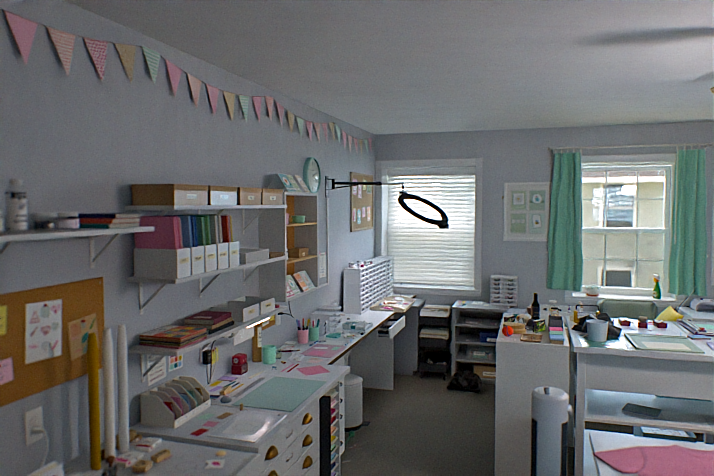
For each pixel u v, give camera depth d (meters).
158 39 2.535
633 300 5.177
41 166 1.962
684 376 3.041
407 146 5.962
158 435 2.338
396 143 5.996
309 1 2.061
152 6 2.110
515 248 5.691
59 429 2.054
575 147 5.388
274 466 2.444
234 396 2.788
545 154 5.560
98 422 2.019
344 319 4.739
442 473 3.593
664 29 2.401
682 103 4.193
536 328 3.487
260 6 2.112
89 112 2.170
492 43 2.607
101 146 2.233
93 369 1.998
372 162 5.975
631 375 3.118
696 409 3.322
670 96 3.916
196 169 2.863
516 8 2.139
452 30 2.410
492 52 2.763
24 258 1.902
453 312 5.423
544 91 3.732
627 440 2.173
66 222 1.904
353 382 4.262
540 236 5.604
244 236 3.349
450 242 6.099
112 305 2.304
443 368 5.462
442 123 5.224
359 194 5.506
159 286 2.593
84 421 2.169
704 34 2.474
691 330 3.490
